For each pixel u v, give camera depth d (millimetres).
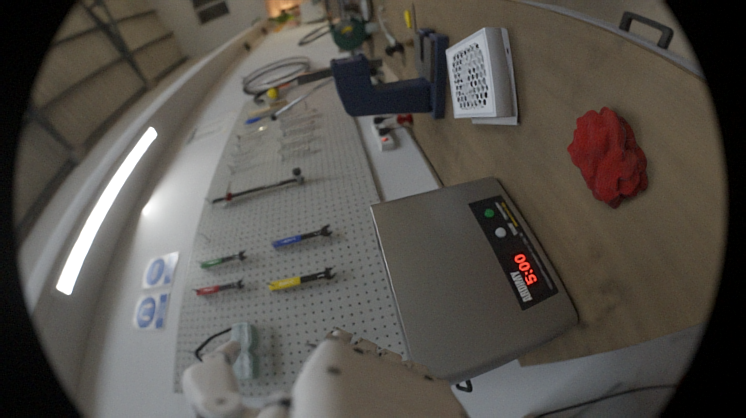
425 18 522
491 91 317
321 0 3458
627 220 177
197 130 1502
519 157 364
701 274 91
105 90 2723
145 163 1198
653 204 142
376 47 1165
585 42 167
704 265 88
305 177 931
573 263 275
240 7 4935
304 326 572
